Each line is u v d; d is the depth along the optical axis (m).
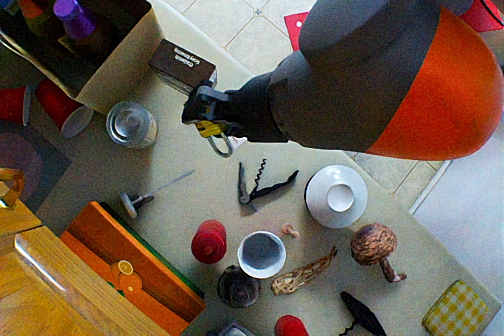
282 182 0.843
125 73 0.736
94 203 0.745
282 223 0.841
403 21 0.279
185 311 0.734
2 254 0.260
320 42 0.302
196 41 0.843
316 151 0.848
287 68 0.392
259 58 1.771
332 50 0.295
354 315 0.827
